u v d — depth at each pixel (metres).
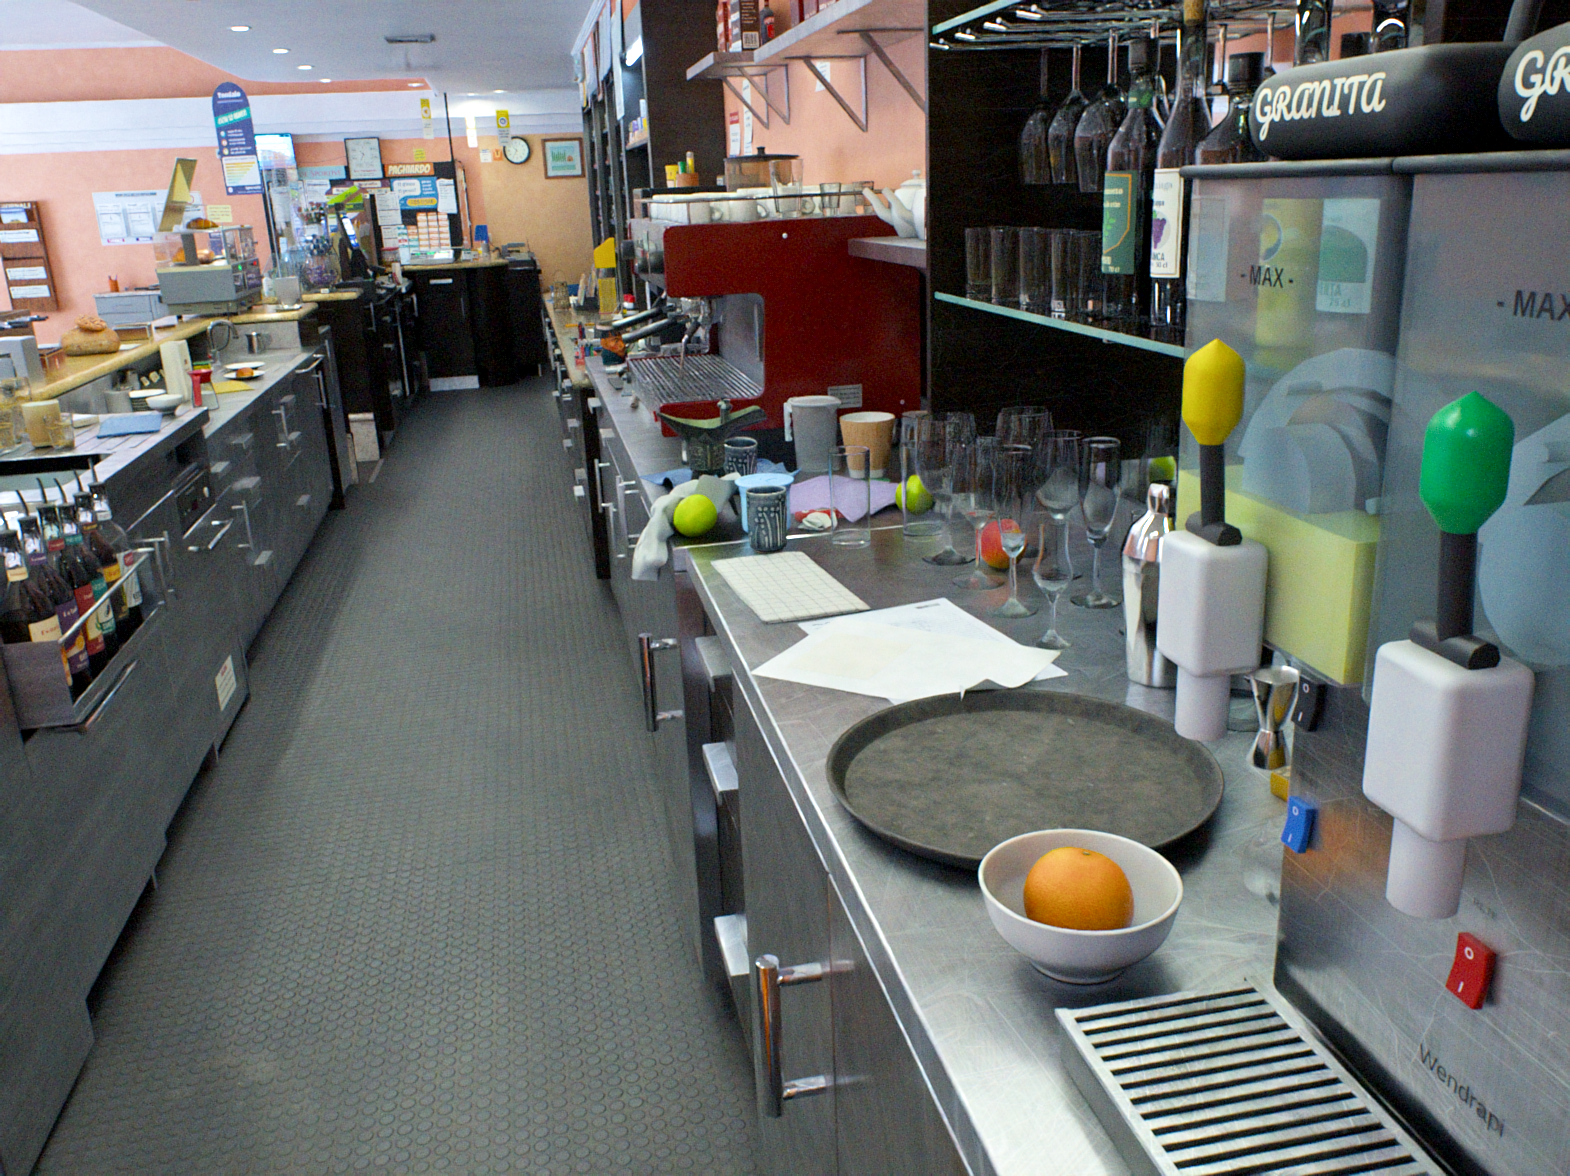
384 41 7.472
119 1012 2.387
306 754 3.470
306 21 6.509
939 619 1.602
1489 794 0.462
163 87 11.450
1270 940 0.912
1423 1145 0.717
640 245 2.875
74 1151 2.038
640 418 3.112
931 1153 0.853
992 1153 0.727
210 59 7.957
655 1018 2.297
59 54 11.218
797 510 2.164
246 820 3.112
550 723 3.598
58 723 2.117
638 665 3.516
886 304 2.515
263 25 6.580
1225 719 0.647
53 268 11.692
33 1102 2.002
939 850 1.012
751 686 1.440
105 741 2.482
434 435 8.069
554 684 3.882
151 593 2.622
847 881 1.031
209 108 11.358
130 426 3.310
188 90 11.496
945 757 1.214
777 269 2.453
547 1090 2.126
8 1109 1.915
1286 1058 0.782
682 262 2.414
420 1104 2.107
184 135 11.487
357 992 2.414
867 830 1.093
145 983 2.473
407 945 2.558
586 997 2.366
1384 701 0.481
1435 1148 0.676
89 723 2.248
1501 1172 0.628
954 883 1.005
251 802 3.205
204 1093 2.157
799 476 2.419
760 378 2.682
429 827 3.035
